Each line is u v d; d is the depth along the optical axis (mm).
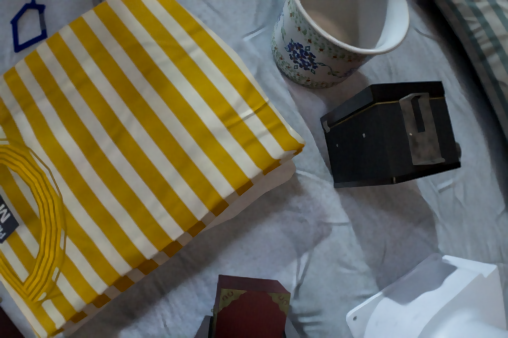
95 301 204
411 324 215
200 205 215
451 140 194
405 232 285
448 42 313
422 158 187
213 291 250
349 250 273
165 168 214
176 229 212
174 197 212
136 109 211
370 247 277
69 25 207
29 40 232
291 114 272
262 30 274
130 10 216
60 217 196
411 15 306
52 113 202
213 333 215
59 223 194
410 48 302
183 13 223
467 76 315
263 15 275
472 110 312
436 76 305
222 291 209
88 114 206
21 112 199
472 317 203
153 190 212
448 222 295
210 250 252
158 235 209
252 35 272
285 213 265
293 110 272
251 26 272
